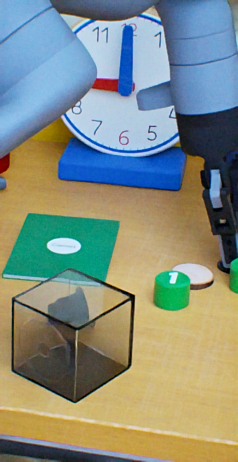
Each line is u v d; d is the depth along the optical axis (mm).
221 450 1013
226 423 1032
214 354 1131
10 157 1533
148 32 1413
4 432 1051
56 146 1572
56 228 1342
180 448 1021
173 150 1507
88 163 1461
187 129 1216
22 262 1267
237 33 1478
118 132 1473
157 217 1392
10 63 898
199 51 1181
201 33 1175
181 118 1217
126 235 1347
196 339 1154
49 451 1547
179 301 1197
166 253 1312
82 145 1510
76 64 913
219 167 1213
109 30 1419
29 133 907
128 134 1472
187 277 1206
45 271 1251
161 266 1285
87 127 1476
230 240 1252
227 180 1219
